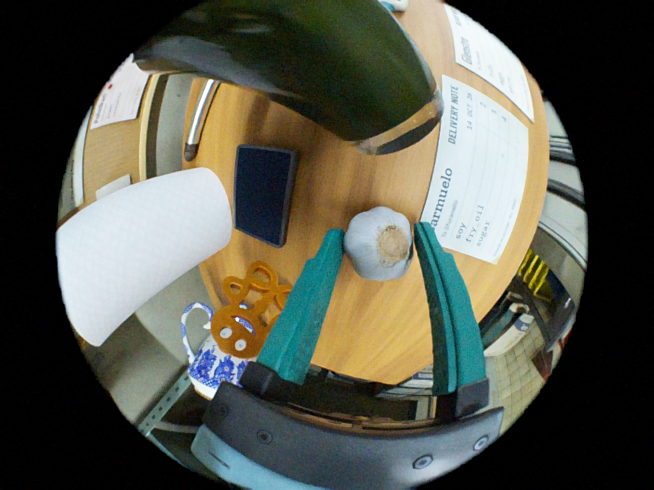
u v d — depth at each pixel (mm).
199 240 141
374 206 122
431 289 58
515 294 513
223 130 135
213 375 119
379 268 90
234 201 155
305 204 141
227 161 150
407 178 104
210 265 251
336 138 109
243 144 125
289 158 118
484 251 96
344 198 127
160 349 180
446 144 81
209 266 254
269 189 135
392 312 157
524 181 55
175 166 185
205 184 145
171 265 111
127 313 61
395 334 169
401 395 397
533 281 303
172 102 116
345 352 219
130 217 67
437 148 86
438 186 96
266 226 153
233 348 102
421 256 82
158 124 116
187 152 145
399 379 220
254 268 173
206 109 122
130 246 66
